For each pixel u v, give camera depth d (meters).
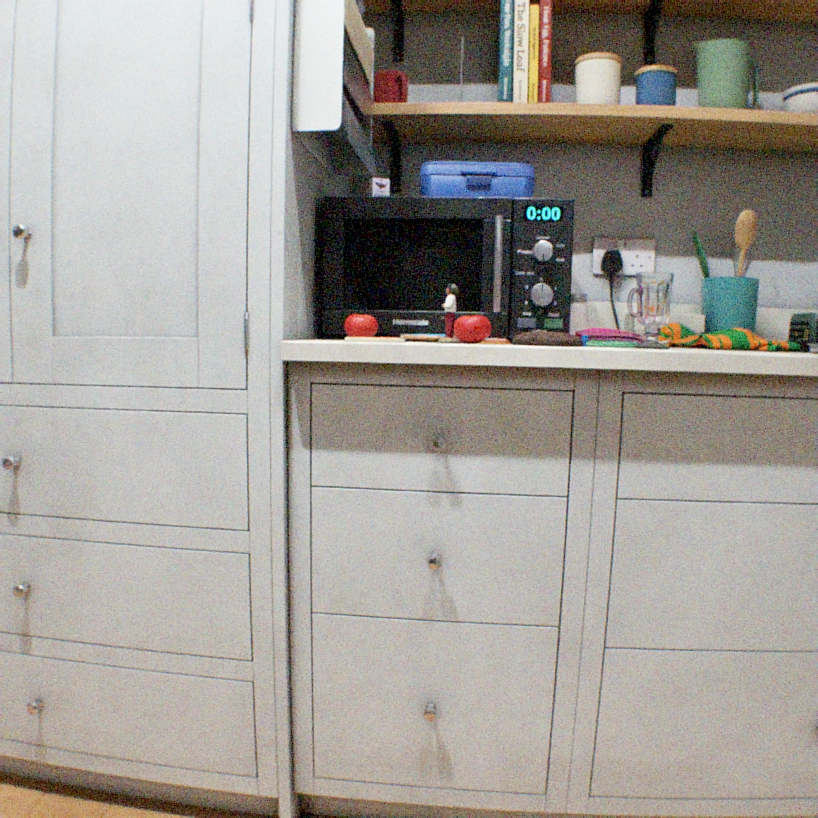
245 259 1.071
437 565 1.092
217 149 1.054
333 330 1.272
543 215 1.208
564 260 1.215
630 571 1.090
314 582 1.146
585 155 1.568
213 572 1.141
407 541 1.121
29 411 1.141
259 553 1.129
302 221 1.168
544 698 1.131
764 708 1.096
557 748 1.140
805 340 1.312
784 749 1.101
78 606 1.177
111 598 1.168
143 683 1.183
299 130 1.065
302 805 1.260
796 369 0.985
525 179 1.303
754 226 1.363
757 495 1.055
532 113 1.360
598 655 1.113
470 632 1.130
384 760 1.175
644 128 1.415
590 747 1.134
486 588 1.118
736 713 1.102
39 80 1.069
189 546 1.140
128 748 1.205
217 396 1.103
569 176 1.578
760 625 1.079
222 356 1.094
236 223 1.066
